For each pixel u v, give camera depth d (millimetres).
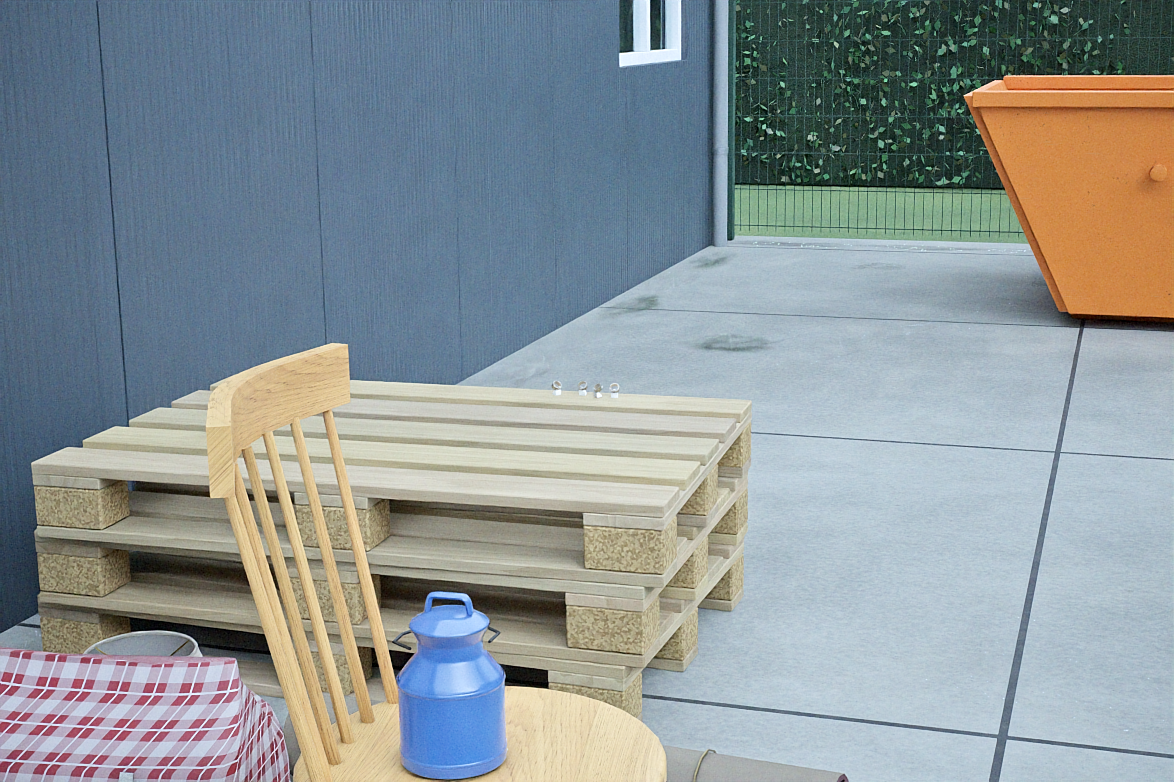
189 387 4087
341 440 3228
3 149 3366
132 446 3226
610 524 2805
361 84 4899
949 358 6052
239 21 4218
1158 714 2979
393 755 1817
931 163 11944
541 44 6350
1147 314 6483
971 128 11809
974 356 6082
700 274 8078
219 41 4132
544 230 6498
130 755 2107
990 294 7404
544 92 6411
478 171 5810
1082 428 5017
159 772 2091
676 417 3378
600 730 1869
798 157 12227
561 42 6567
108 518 3101
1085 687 3101
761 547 3938
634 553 2804
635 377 5802
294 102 4516
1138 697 3053
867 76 11954
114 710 2157
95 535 3089
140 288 3861
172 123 3951
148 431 3318
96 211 3680
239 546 1607
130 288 3822
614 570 2822
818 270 8156
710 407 3460
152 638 2835
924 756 2823
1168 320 6694
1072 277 6541
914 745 2866
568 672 2883
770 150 12279
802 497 4340
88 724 2144
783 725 2953
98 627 3210
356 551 1925
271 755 2236
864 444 4864
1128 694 3067
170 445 3207
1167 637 3343
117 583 3199
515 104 6120
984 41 11659
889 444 4860
